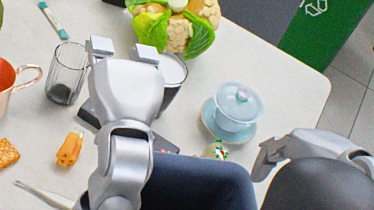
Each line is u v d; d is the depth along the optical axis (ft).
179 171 3.894
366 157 2.771
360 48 9.708
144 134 2.854
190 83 4.909
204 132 4.656
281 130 4.832
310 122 4.948
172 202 4.046
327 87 5.225
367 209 1.951
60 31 4.893
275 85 5.101
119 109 2.806
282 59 5.299
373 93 9.174
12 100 4.452
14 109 4.411
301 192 2.017
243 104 4.500
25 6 5.006
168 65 4.476
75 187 4.154
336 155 2.898
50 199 4.028
